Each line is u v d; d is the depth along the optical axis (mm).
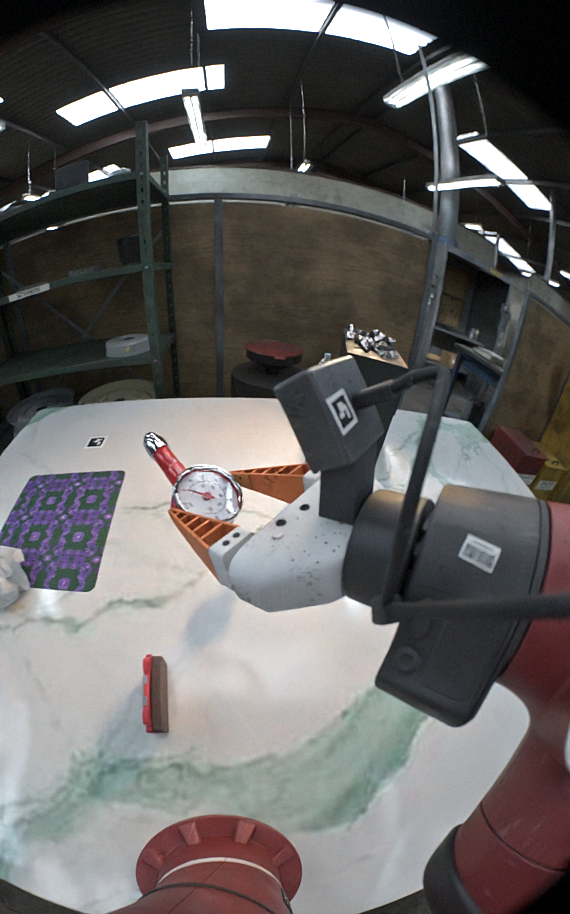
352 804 224
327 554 129
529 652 52
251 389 1168
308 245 1009
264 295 1215
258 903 70
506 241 4092
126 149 3746
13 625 419
